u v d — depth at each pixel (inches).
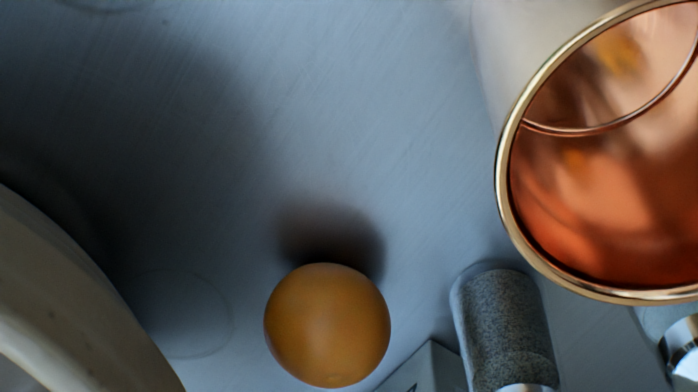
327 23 10.70
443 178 11.97
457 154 11.73
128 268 13.09
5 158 12.01
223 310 13.52
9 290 7.33
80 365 7.58
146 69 11.14
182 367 14.29
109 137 11.76
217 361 14.18
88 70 11.18
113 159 11.96
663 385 14.17
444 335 13.68
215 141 11.74
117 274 13.17
